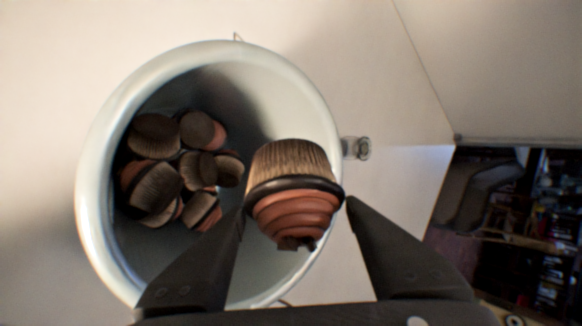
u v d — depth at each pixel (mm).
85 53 386
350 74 750
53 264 387
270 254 357
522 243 3037
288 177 143
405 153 983
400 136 950
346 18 718
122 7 408
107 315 436
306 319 83
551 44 736
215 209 411
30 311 376
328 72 696
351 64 749
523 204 3106
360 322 80
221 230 144
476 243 4270
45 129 367
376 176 880
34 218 369
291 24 607
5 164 347
